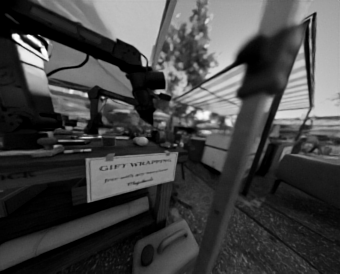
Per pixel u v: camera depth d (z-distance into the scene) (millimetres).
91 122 555
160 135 479
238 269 407
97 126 581
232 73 1269
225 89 1713
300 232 597
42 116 210
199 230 554
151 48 898
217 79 1449
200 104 2892
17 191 438
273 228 608
